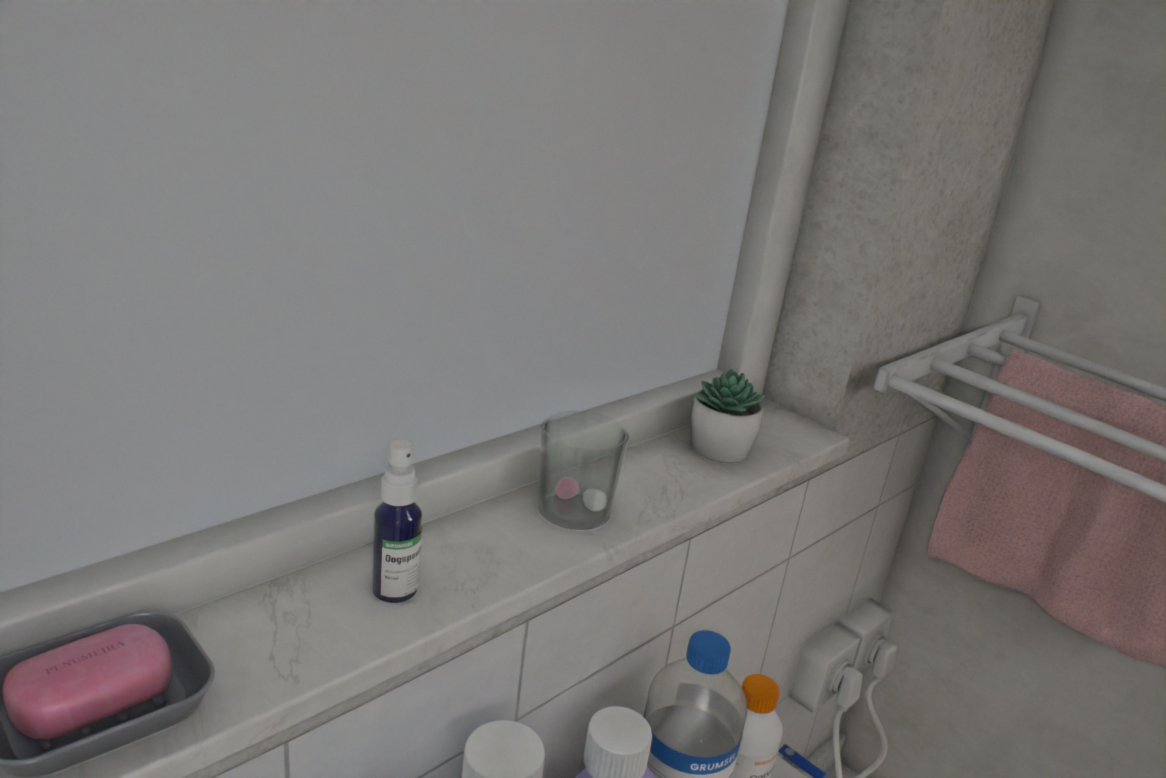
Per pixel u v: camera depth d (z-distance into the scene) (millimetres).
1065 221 1006
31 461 513
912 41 819
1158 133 918
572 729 809
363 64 567
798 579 1048
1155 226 940
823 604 1136
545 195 716
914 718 1288
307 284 598
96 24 452
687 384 943
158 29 474
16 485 511
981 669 1197
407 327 669
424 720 653
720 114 831
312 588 625
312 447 650
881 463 1093
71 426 523
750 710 851
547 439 791
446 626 605
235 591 612
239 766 543
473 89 631
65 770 461
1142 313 968
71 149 467
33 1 428
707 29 776
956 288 1054
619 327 845
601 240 782
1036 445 753
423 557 672
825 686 1141
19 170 452
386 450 700
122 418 543
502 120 659
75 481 536
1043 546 932
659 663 881
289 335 603
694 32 766
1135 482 701
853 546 1133
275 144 546
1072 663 1104
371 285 633
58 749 444
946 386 1150
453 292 687
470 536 704
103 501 554
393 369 675
